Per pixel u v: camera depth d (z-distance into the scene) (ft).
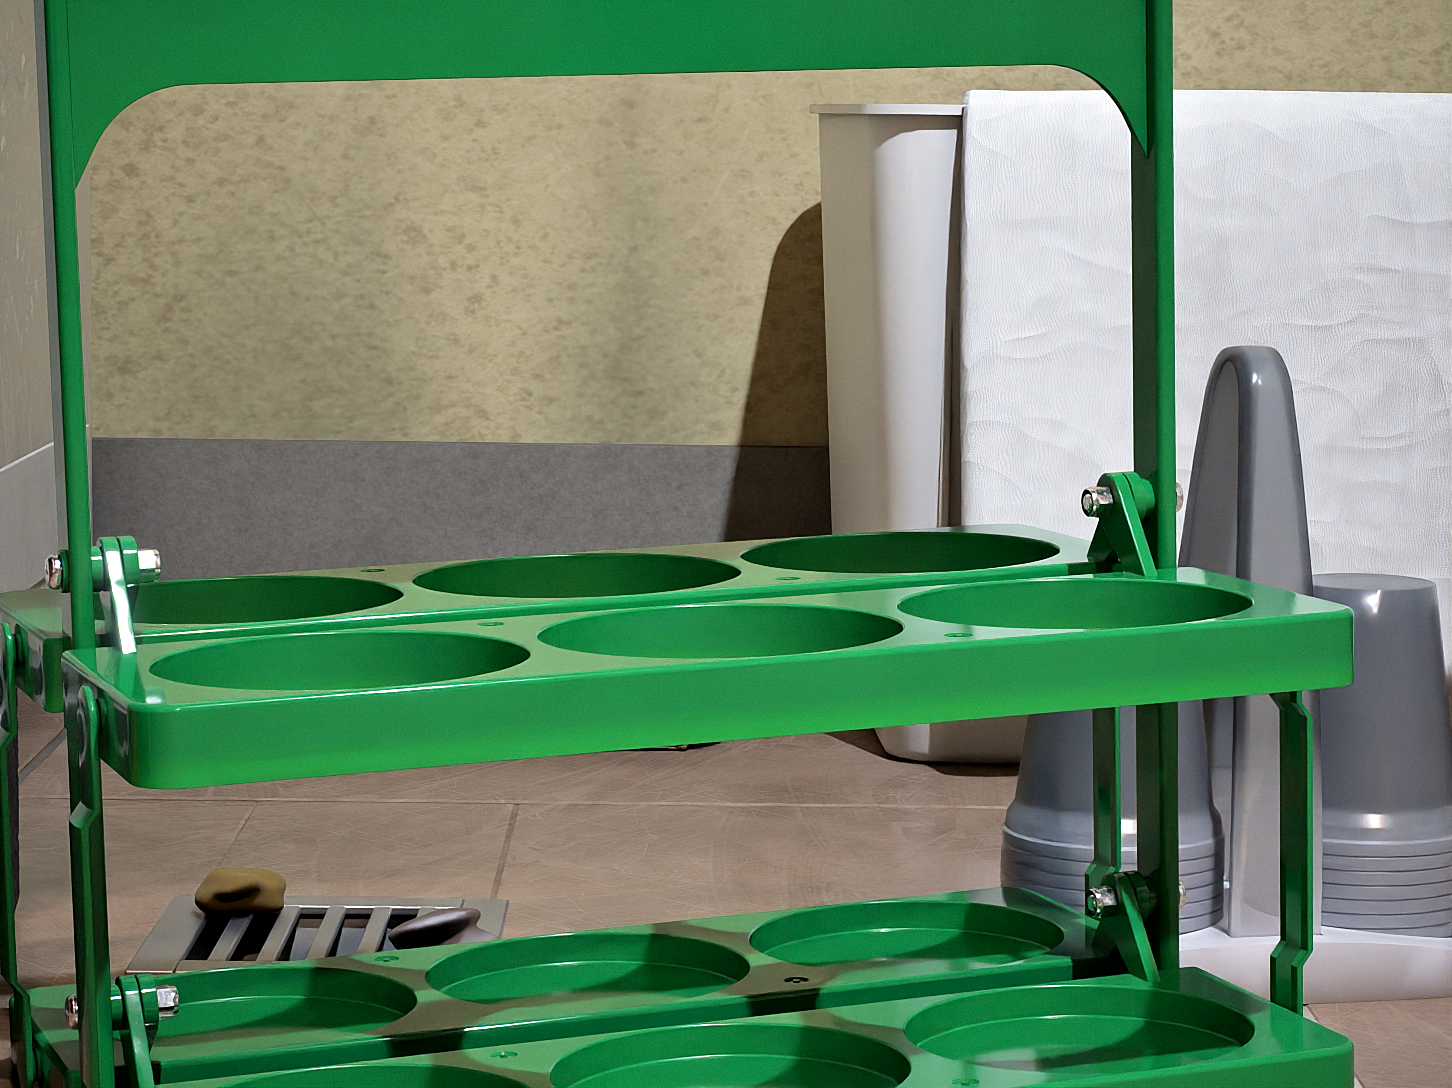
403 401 6.197
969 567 3.641
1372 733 3.807
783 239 6.173
